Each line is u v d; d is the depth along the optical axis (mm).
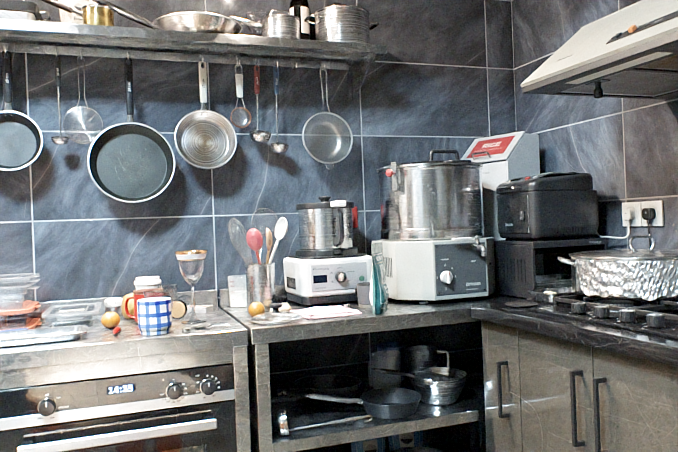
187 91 2242
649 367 1337
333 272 2122
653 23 1403
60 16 1992
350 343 2448
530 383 1735
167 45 2085
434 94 2589
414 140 2555
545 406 1676
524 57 2649
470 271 2099
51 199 2084
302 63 2334
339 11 2199
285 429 1778
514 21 2706
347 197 2450
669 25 1325
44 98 2080
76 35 1974
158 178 2125
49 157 2083
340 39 2199
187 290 2234
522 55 2662
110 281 2145
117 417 1598
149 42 2064
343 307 2048
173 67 2226
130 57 2122
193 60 2195
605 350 1458
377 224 2493
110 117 2151
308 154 2397
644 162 2065
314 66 2350
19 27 1814
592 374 1503
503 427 1868
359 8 2221
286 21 2128
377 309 1897
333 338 2423
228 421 1696
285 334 1751
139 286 2079
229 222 2289
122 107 2165
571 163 2398
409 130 2547
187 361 1665
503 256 2207
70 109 2107
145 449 1621
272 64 2294
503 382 1859
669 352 1245
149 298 1736
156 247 2199
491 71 2686
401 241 2130
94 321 1978
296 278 2140
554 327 1576
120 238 2158
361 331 1831
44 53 2030
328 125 2426
